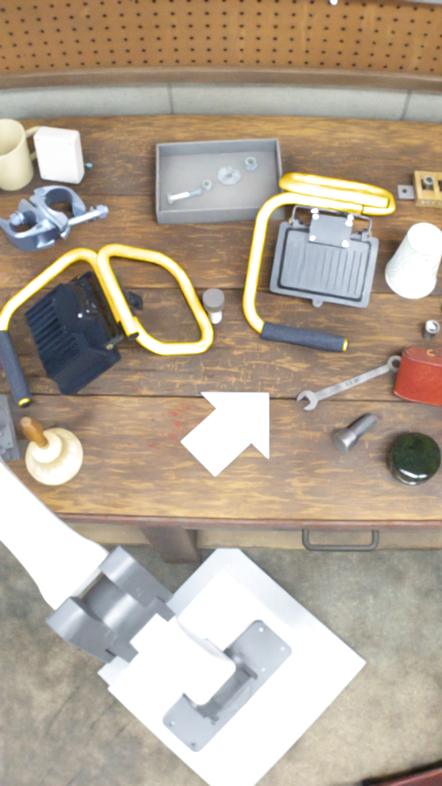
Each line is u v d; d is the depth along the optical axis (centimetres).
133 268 112.7
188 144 116.8
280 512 99.3
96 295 111.3
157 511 99.7
